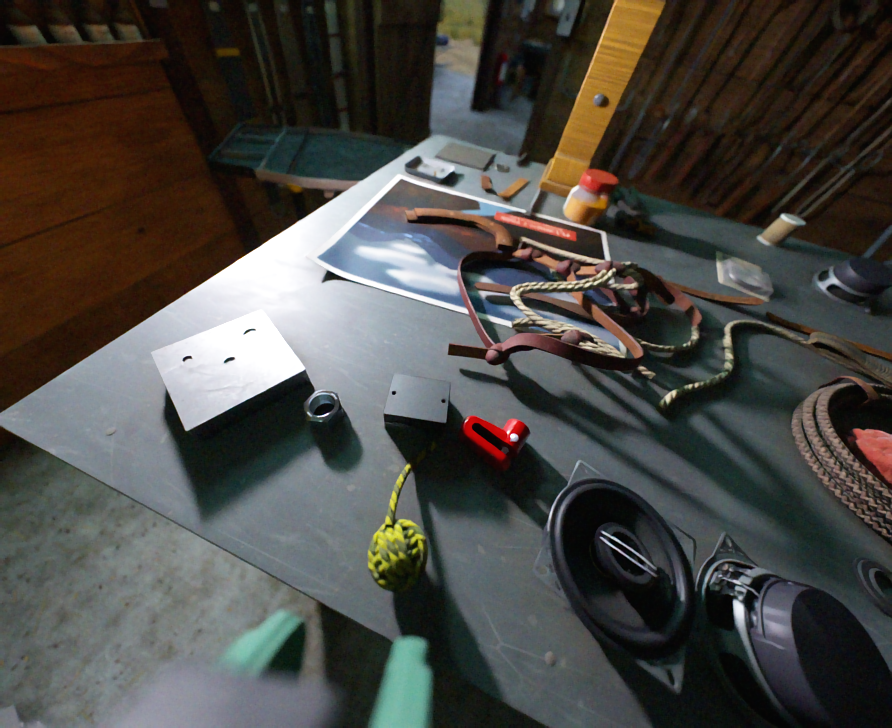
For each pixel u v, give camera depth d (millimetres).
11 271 904
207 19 1068
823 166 1387
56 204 938
